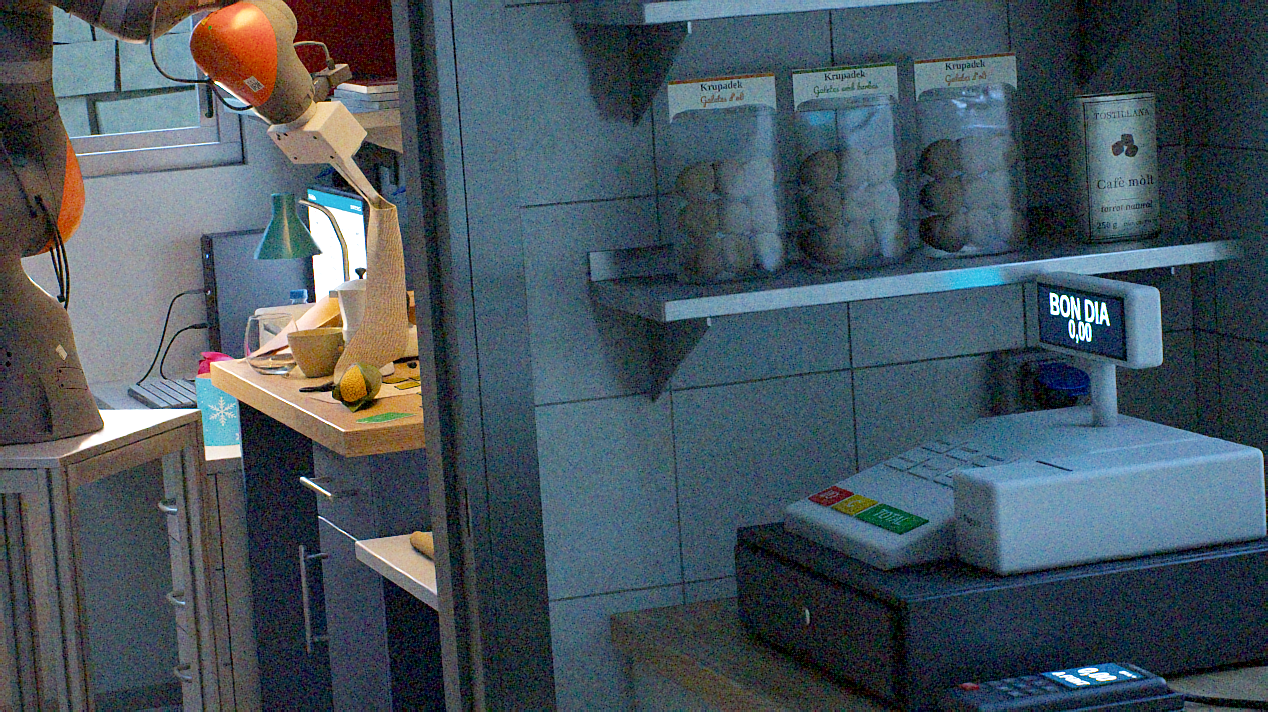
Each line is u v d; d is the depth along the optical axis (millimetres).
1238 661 2891
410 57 3241
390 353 5176
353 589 4908
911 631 2783
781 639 3046
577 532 3299
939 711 2740
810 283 3120
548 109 3245
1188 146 3476
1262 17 3300
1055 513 2850
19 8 4957
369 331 5173
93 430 5057
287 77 4940
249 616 5671
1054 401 3368
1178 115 3475
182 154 6799
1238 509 2910
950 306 3410
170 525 5993
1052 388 3345
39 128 4991
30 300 5006
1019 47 3406
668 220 3298
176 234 6771
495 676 3282
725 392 3336
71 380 5046
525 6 3226
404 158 3352
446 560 3316
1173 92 3471
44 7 4982
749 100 3179
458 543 3306
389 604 4734
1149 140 3301
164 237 6763
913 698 2790
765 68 3316
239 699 5680
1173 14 3462
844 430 3384
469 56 3208
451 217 3220
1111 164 3288
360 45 6424
